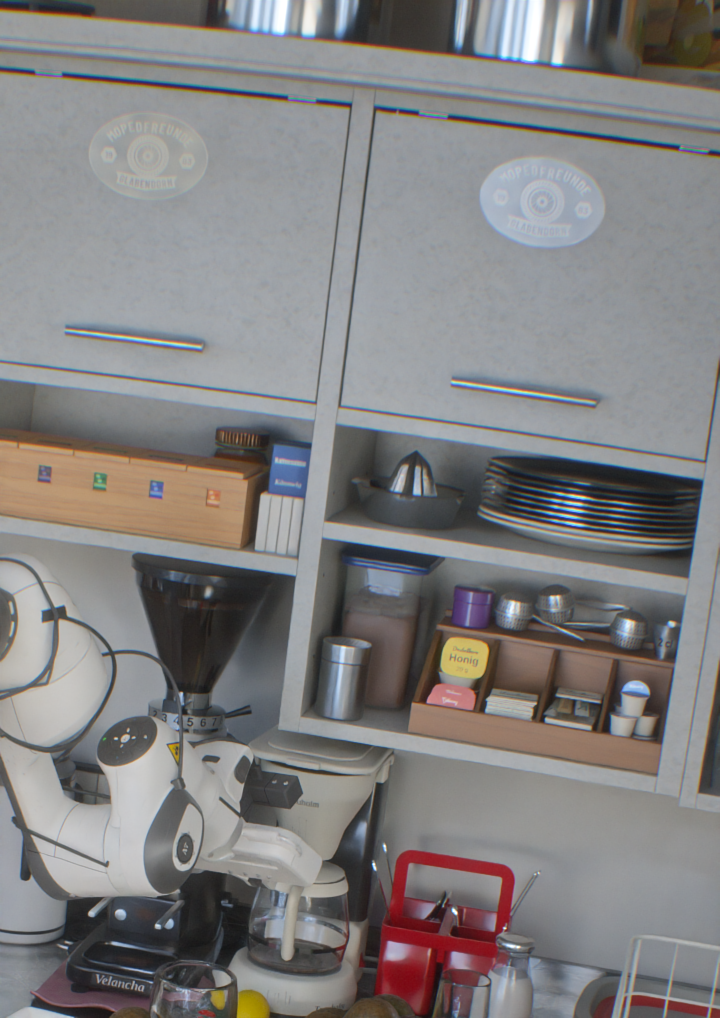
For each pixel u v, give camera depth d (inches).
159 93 103.87
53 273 107.24
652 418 102.96
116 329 107.31
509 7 94.38
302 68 96.31
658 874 120.55
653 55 104.33
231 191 104.39
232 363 106.54
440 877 123.24
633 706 108.41
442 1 111.08
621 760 107.83
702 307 101.13
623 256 101.30
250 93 106.02
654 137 99.55
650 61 104.47
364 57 95.56
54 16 97.93
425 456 117.16
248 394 106.96
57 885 99.73
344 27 100.13
